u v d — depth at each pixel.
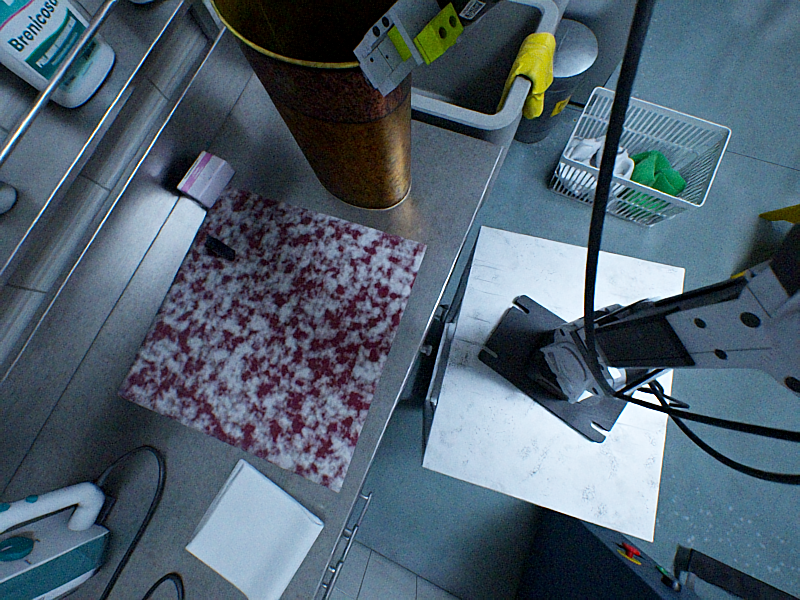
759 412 1.267
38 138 0.412
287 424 0.542
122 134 0.541
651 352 0.229
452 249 0.581
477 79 0.894
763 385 1.285
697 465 1.248
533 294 0.515
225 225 0.634
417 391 1.404
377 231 0.601
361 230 0.605
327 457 0.525
